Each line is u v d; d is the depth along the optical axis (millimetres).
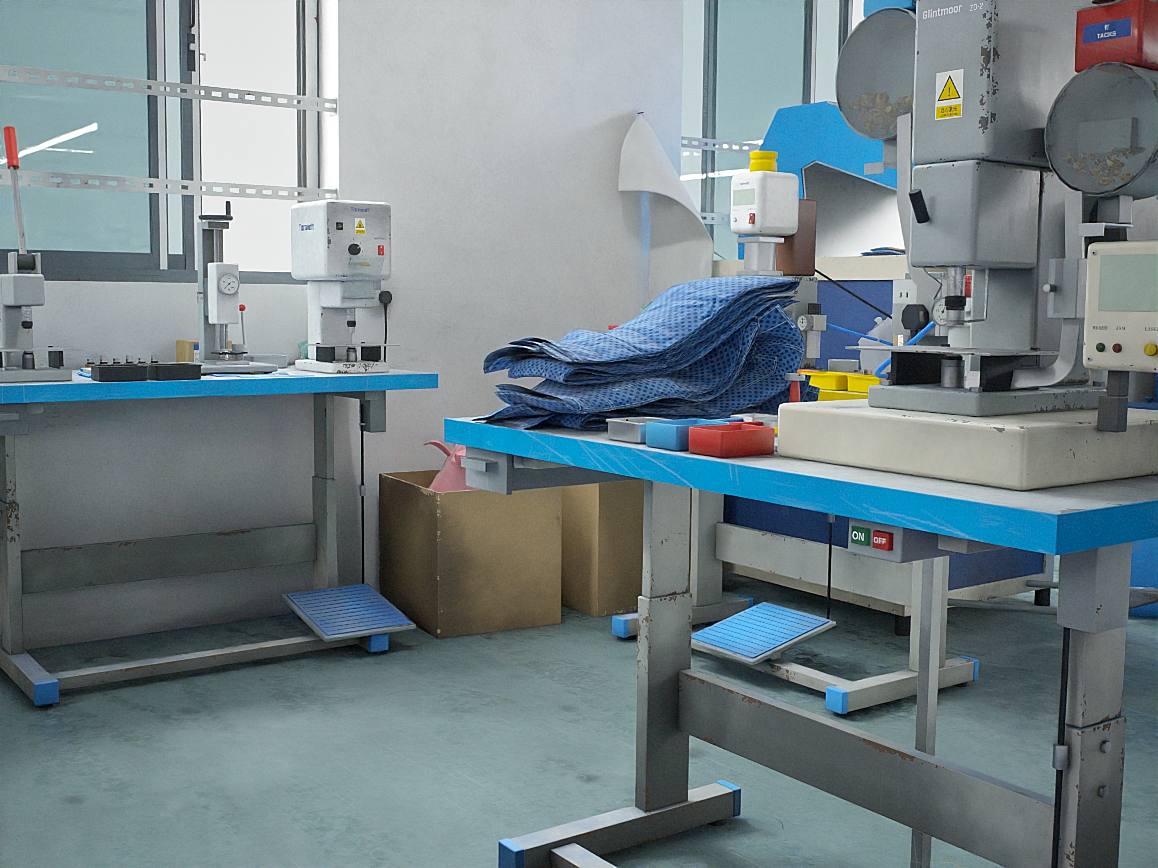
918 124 1599
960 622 3959
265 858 2237
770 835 2358
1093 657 1587
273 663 3438
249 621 3882
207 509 3804
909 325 1997
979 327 1679
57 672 3329
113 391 3034
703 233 4376
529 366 2088
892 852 2289
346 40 3933
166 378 3118
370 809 2460
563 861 2135
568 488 4063
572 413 1958
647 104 4616
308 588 4012
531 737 2878
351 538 4083
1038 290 1612
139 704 3077
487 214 4272
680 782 2337
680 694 2310
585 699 3157
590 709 3080
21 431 2951
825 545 3521
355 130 3975
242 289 3810
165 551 3528
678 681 2314
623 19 4524
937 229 1573
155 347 3676
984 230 1541
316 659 3481
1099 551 1501
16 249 3574
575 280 4498
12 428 2939
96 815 2413
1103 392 1651
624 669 3419
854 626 3898
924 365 1670
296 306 3912
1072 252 1500
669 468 1723
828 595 3401
